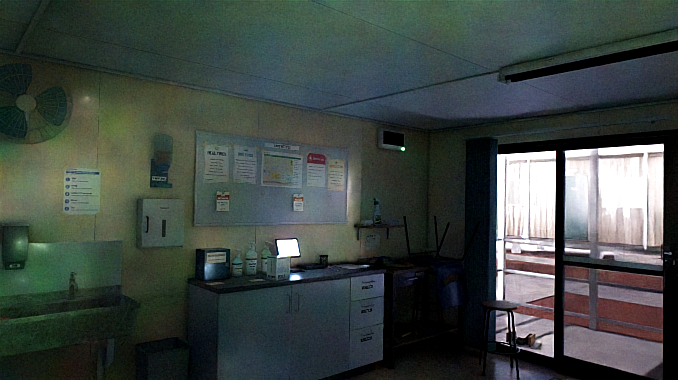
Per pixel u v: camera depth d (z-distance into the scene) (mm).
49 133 2782
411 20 2093
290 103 3942
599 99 3553
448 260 4441
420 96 3578
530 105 3817
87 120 2919
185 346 3033
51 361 2782
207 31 2284
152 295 3182
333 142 4291
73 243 2860
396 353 4487
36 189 2736
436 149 5162
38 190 2743
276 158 3853
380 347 3990
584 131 3977
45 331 2428
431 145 5217
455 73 2928
